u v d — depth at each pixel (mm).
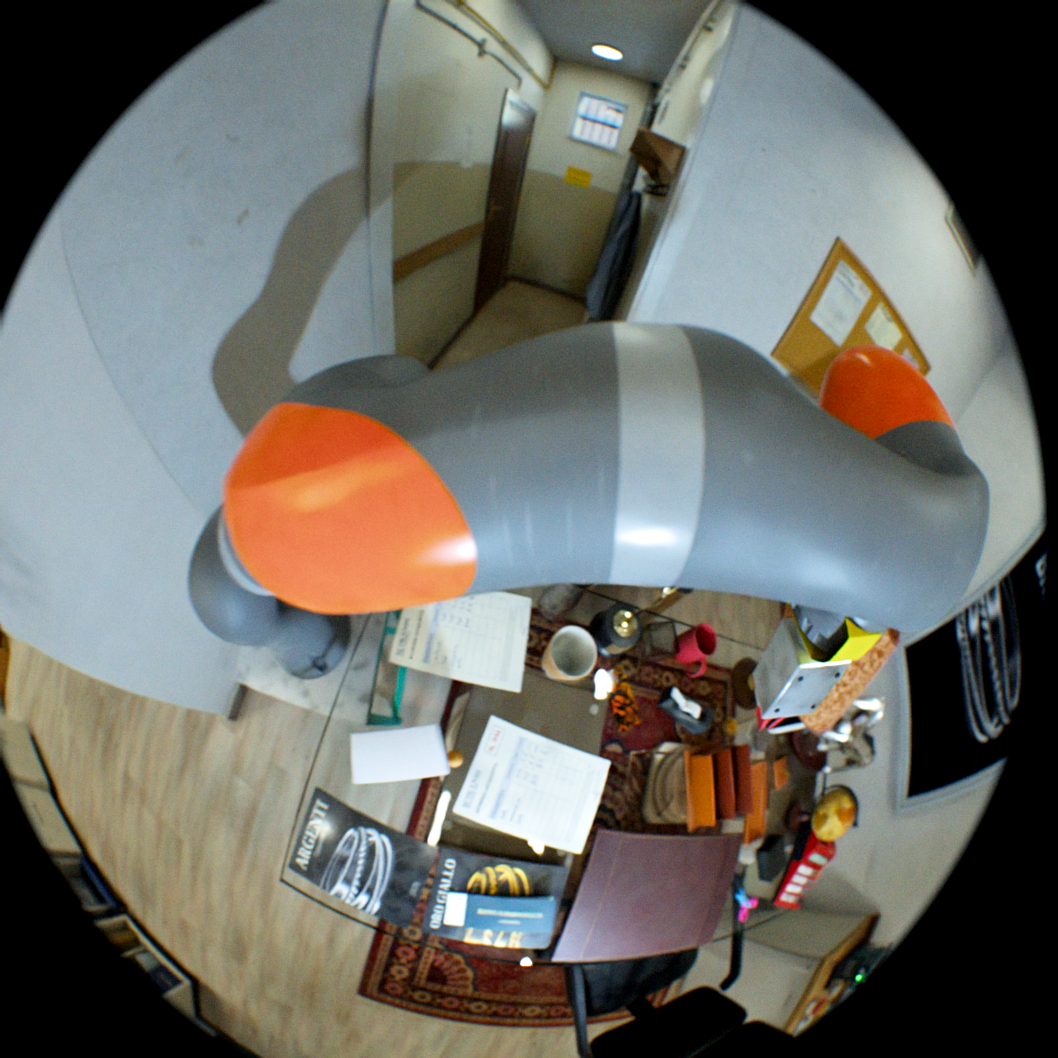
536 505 124
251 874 686
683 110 592
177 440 580
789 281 678
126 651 463
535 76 1203
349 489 118
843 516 79
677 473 108
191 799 754
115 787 523
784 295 729
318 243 788
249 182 388
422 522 124
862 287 483
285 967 439
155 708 886
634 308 1031
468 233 1881
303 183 560
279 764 1003
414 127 788
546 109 1753
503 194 2149
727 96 260
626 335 119
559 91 1528
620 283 1449
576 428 115
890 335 512
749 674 730
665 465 109
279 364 901
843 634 138
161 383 462
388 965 619
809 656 184
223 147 231
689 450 105
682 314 987
